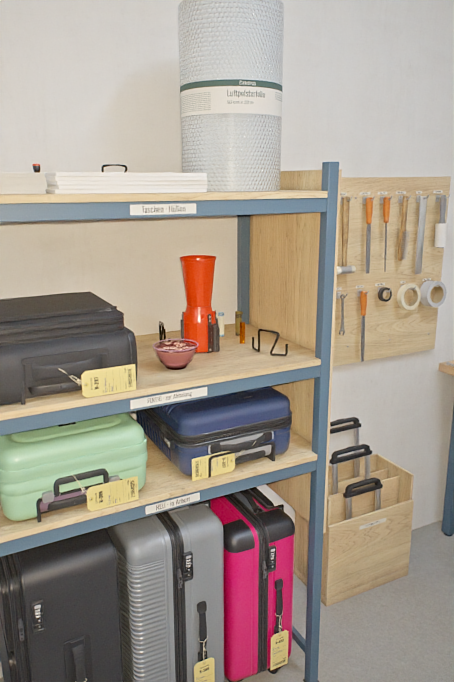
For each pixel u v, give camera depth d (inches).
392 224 98.33
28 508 59.63
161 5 74.67
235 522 77.86
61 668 65.27
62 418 58.19
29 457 58.58
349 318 98.76
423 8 92.83
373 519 99.69
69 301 66.45
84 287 78.30
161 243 81.83
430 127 98.96
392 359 107.37
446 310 110.84
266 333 83.57
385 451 112.07
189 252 84.08
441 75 97.48
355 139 92.65
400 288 100.87
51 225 74.57
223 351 74.82
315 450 75.01
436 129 99.64
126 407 61.09
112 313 62.40
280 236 78.67
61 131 72.60
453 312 111.82
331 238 67.92
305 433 79.21
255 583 77.60
